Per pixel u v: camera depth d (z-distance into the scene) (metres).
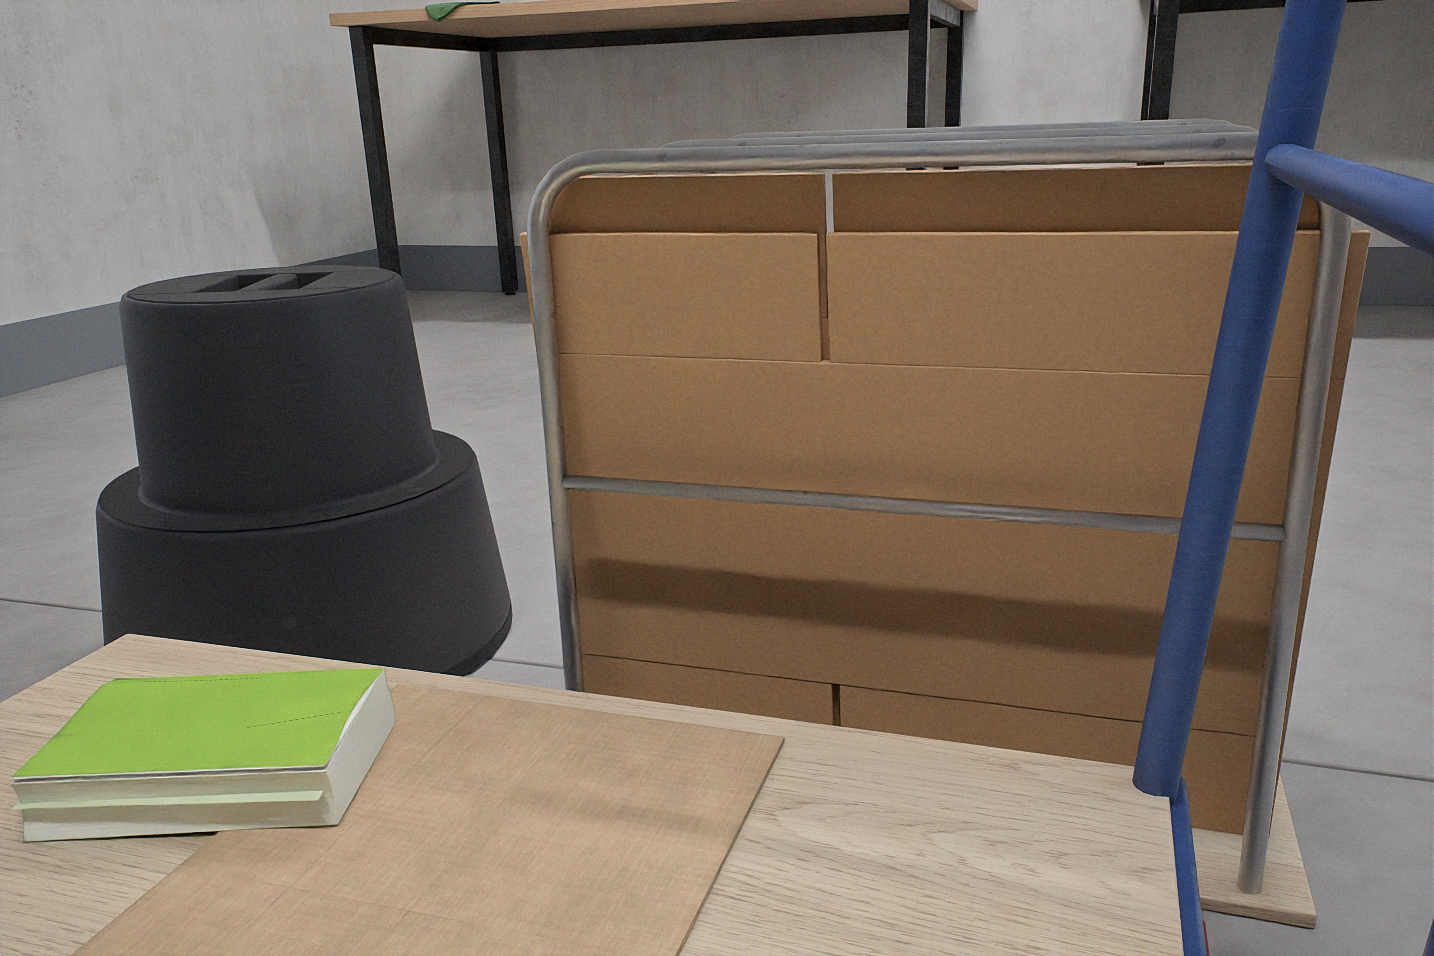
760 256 0.798
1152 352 0.745
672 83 3.381
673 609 0.949
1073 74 3.046
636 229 0.826
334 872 0.609
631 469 0.904
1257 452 0.751
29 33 2.517
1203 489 0.598
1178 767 0.652
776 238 0.789
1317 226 0.693
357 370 1.100
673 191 0.806
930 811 0.649
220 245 3.089
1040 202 0.734
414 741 0.733
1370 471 1.720
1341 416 2.010
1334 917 0.805
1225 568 0.790
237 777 0.638
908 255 0.766
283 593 1.059
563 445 0.880
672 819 0.643
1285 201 0.545
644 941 0.550
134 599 1.085
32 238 2.552
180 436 1.073
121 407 2.379
